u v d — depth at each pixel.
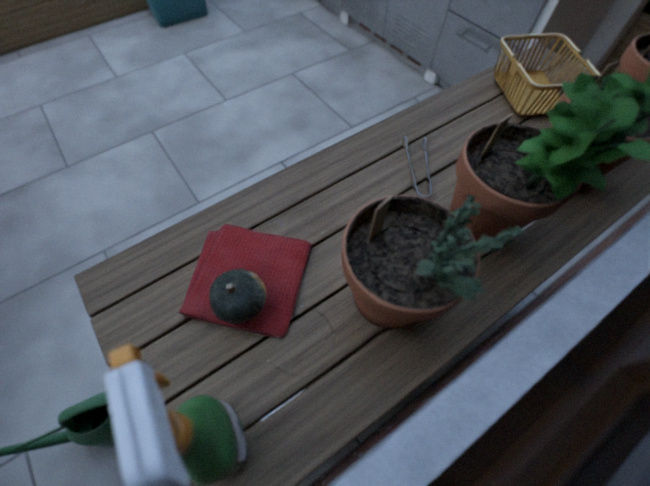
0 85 2.003
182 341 0.454
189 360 0.442
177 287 0.493
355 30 2.293
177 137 1.770
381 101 1.914
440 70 1.867
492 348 0.349
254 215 0.557
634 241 0.392
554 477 0.229
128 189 1.595
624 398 0.255
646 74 0.549
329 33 2.274
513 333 0.341
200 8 2.333
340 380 0.430
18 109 1.891
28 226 1.491
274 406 0.415
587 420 0.251
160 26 2.313
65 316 1.283
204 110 1.877
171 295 0.487
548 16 1.342
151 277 0.502
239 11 2.425
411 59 2.067
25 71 2.072
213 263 0.500
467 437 0.287
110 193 1.584
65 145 1.745
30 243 1.447
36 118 1.851
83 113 1.870
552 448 0.242
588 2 1.435
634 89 0.314
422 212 0.415
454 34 1.690
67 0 2.159
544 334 0.336
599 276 0.369
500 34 1.509
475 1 1.525
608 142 0.339
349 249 0.394
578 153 0.320
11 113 1.874
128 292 0.489
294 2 2.489
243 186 1.602
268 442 0.395
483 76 0.747
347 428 0.402
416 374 0.433
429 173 0.603
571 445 0.243
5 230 1.480
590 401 0.258
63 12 2.191
